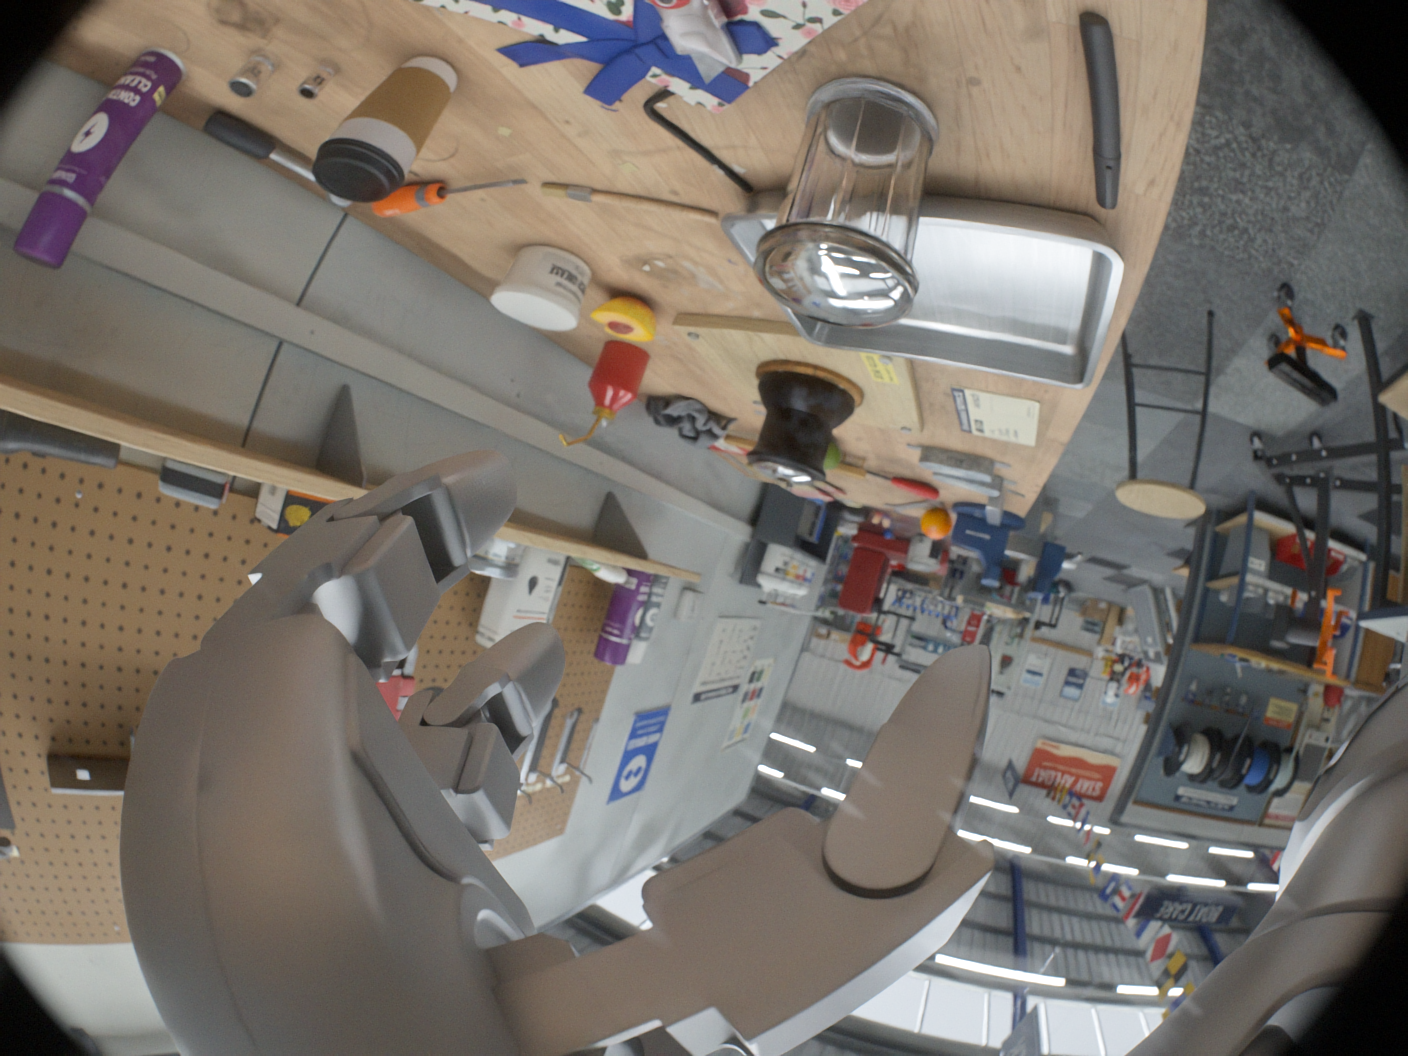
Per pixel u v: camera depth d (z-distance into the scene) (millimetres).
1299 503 1690
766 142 296
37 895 177
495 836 114
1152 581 4960
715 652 1813
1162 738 2343
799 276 225
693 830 2200
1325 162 320
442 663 819
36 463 254
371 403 635
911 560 1965
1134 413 1498
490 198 441
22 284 189
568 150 349
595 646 1181
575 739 1199
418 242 563
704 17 173
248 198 391
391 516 107
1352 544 1586
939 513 1197
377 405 644
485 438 822
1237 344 1117
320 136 334
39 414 197
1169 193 182
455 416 761
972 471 783
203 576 460
